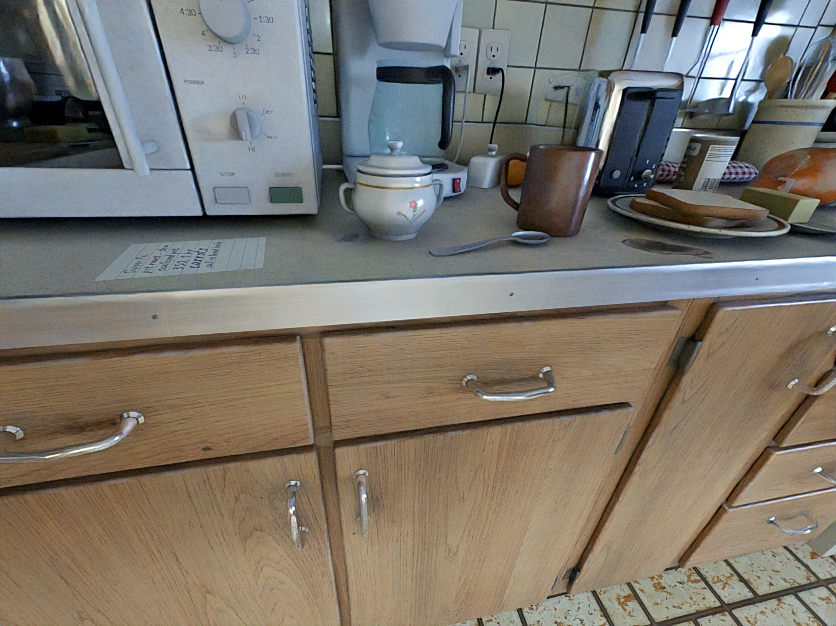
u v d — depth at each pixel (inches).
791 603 35.96
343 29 23.11
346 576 23.79
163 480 15.53
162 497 16.01
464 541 23.37
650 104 22.76
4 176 13.68
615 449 21.55
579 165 15.34
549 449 20.17
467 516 21.94
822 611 35.53
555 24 30.58
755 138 35.67
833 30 33.08
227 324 11.74
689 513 28.13
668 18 32.13
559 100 26.53
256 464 16.18
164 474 15.42
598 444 20.90
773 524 31.67
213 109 13.90
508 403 17.56
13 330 10.53
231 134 14.42
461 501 21.00
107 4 11.98
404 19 18.85
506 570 26.73
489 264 13.83
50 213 14.54
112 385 12.82
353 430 16.35
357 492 18.64
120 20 12.22
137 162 12.84
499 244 15.92
